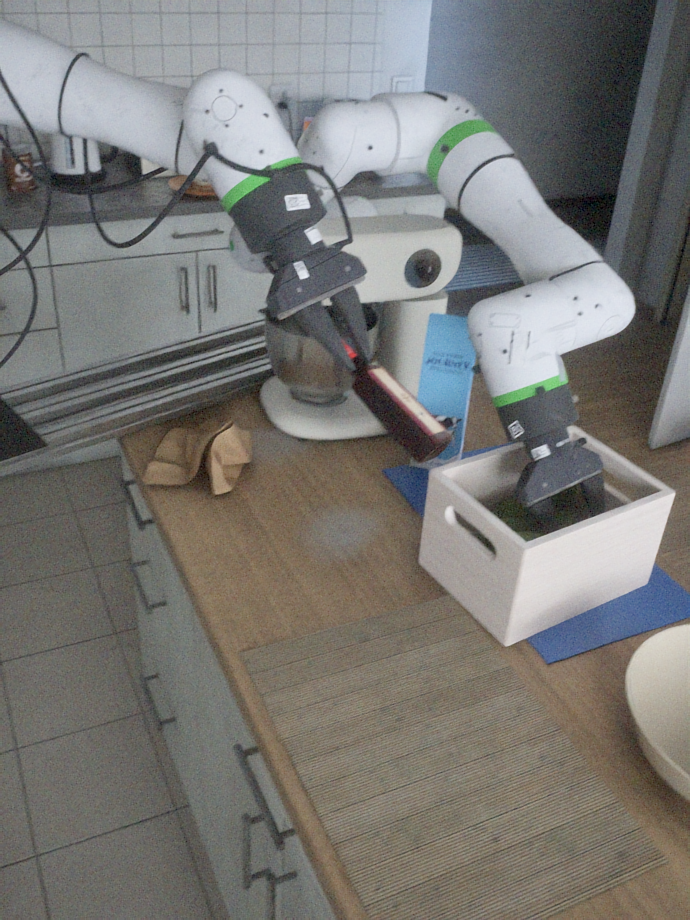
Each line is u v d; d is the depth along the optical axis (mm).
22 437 1449
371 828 930
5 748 2087
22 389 1595
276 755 1004
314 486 1459
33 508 2881
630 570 1241
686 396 3333
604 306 1188
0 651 2346
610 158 6024
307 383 1542
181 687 1657
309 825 930
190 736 1669
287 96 3232
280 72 3221
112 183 2831
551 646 1170
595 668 1145
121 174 2922
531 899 872
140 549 1799
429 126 1378
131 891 1808
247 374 1689
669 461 3339
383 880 881
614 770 1010
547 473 1189
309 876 1067
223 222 2821
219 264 2888
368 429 1577
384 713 1062
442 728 1047
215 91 958
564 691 1108
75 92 1085
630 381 3884
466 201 1348
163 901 1794
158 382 1663
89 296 2761
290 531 1354
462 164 1342
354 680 1104
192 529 1345
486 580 1164
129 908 1777
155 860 1869
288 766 992
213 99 959
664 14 3845
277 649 1141
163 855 1880
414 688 1098
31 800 1973
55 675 2287
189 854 1885
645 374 3951
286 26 3146
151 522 1525
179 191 1002
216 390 1652
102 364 1695
